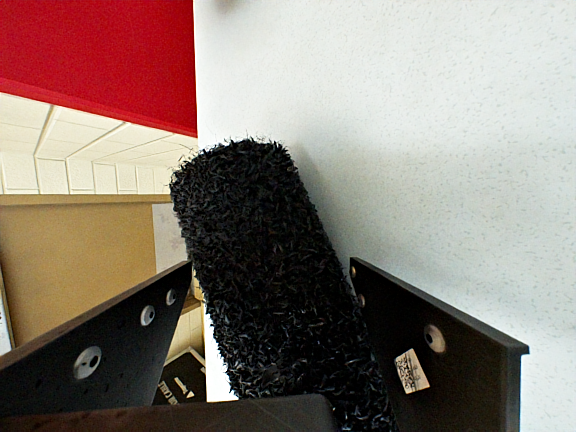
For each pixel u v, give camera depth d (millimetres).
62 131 511
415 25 97
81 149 766
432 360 51
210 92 201
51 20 302
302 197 109
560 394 80
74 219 1189
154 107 421
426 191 101
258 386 78
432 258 102
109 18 352
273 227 91
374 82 110
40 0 292
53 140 620
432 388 52
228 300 88
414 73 99
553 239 78
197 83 213
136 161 1094
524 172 81
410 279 109
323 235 107
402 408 64
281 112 150
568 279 76
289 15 139
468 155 90
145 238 1497
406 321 61
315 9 127
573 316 77
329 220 135
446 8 90
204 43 199
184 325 1663
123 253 1398
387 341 72
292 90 143
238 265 83
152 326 68
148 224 1504
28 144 695
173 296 79
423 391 55
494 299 89
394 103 106
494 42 82
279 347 77
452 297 98
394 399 68
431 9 93
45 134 547
